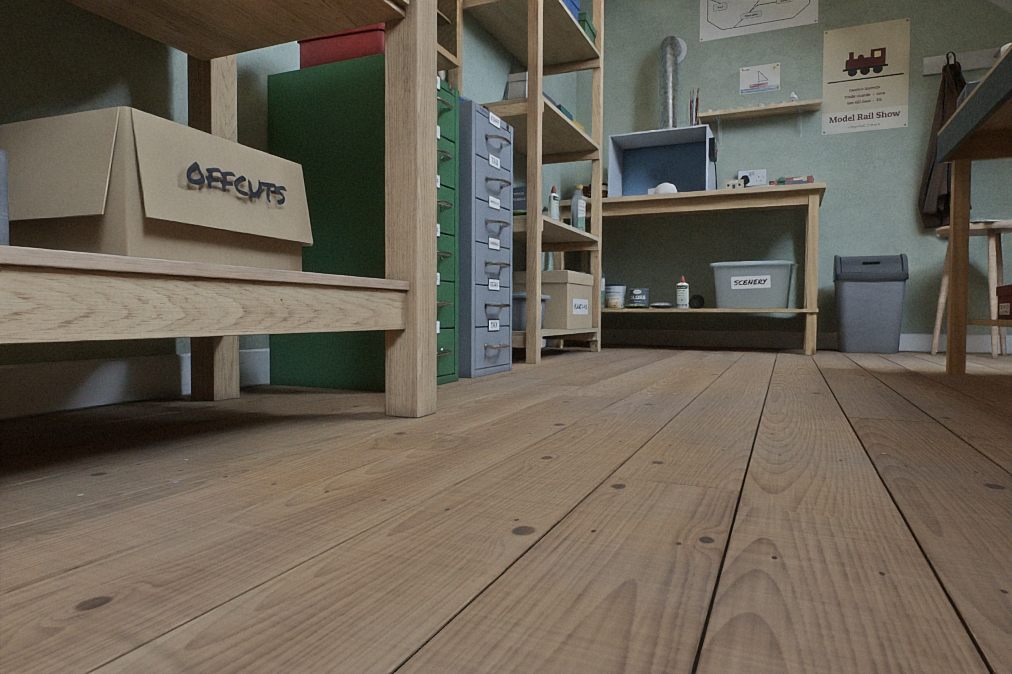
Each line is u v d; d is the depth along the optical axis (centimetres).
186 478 73.2
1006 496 67.0
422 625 38.8
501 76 300.7
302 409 124.9
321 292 94.0
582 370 214.4
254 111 162.7
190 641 36.8
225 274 76.9
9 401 111.6
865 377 194.2
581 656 35.3
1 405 110.5
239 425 106.9
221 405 129.7
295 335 163.5
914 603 42.0
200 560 48.8
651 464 80.6
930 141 316.7
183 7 110.2
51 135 83.5
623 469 77.9
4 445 90.2
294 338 163.7
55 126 83.5
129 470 76.3
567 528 56.4
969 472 77.2
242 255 98.8
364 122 153.1
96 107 125.7
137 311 67.5
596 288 317.1
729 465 80.2
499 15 268.3
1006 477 74.9
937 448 91.0
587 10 401.0
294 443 92.5
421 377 115.8
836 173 347.2
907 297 335.3
